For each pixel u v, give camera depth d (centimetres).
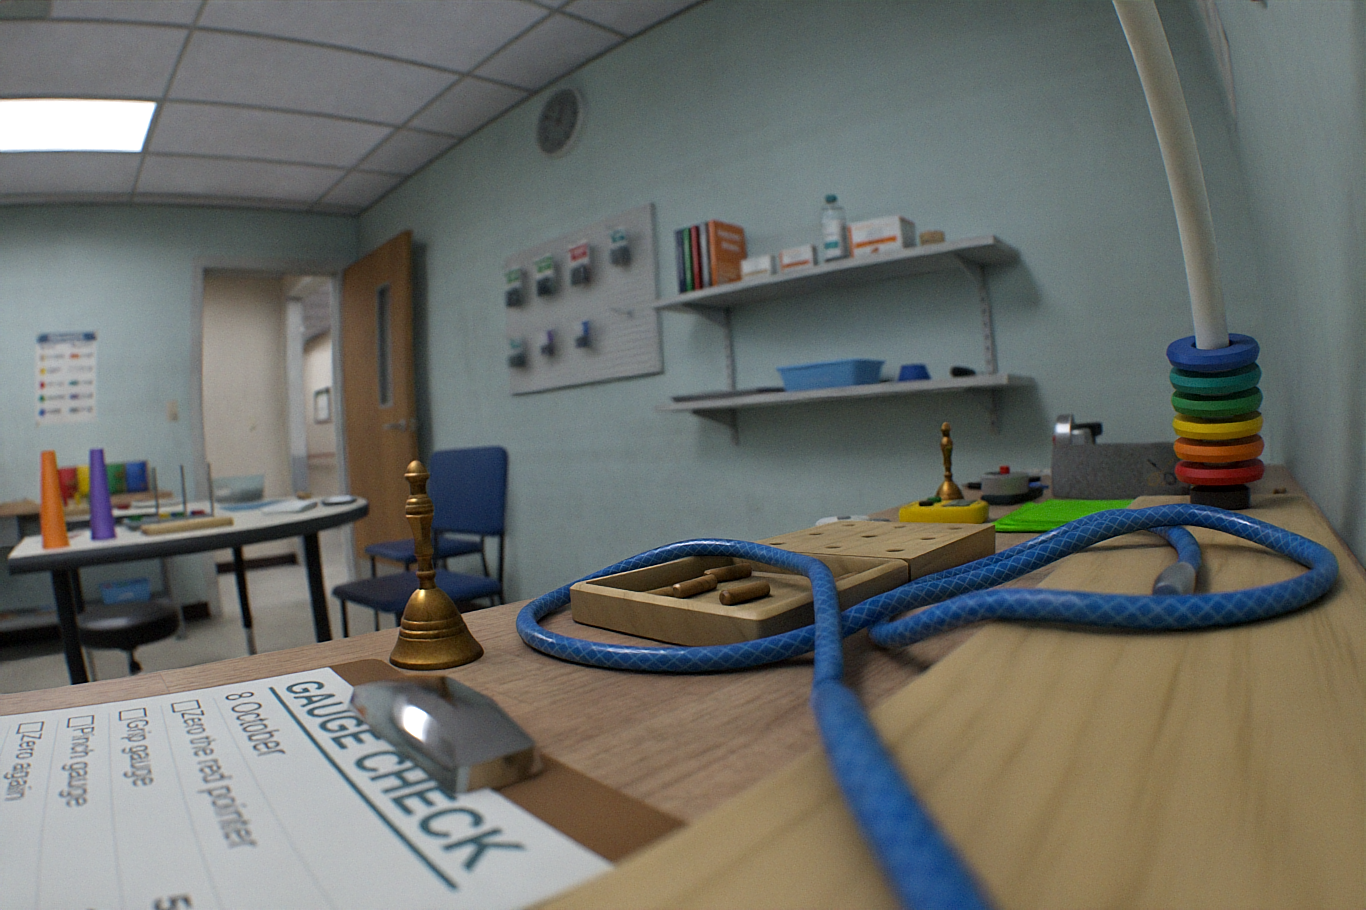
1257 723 11.8
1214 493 40.0
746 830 11.9
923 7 179.1
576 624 39.9
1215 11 70.1
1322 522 30.6
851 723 13.3
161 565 332.1
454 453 242.6
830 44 201.5
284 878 13.2
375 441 391.3
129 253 318.9
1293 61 32.2
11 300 262.6
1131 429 156.4
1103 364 160.1
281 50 216.7
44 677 221.0
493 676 30.9
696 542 46.7
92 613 147.0
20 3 119.7
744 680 29.1
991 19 166.1
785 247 220.6
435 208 361.4
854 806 11.1
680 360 252.6
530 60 267.2
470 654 33.2
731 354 236.4
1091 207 157.2
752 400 203.6
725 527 244.6
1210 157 133.4
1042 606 21.5
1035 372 172.6
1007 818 11.0
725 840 11.6
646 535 269.6
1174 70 31.0
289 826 15.7
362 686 25.4
